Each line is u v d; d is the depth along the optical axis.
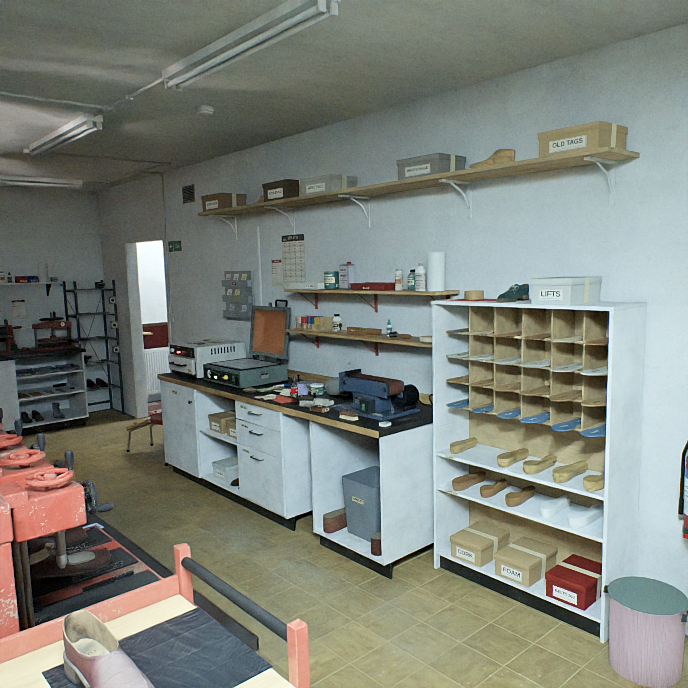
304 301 4.866
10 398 6.692
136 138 4.719
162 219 6.523
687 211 2.747
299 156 4.722
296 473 4.198
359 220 4.308
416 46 2.875
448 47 2.900
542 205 3.265
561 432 3.289
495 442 3.613
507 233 3.440
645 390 2.967
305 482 4.257
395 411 3.702
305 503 4.272
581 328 3.144
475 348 3.448
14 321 7.273
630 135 2.894
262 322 5.192
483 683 2.650
